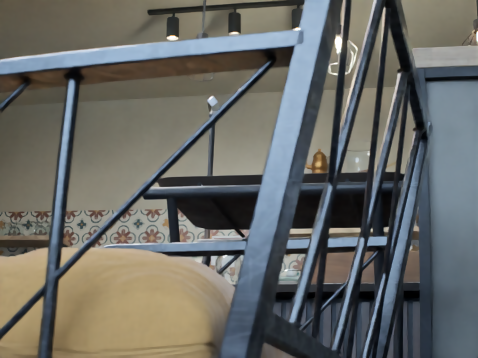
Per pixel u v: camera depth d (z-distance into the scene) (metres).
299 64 0.643
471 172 1.423
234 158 5.948
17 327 0.700
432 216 1.415
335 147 0.769
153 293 0.683
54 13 5.025
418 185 1.255
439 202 1.419
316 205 1.688
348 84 5.863
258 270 0.604
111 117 6.234
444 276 1.381
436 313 1.366
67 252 0.752
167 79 5.893
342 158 0.790
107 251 0.749
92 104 6.298
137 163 6.083
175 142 6.073
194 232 5.843
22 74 0.711
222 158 5.966
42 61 0.706
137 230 5.929
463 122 1.452
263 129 5.969
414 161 1.214
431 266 1.391
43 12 5.015
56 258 0.665
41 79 0.720
